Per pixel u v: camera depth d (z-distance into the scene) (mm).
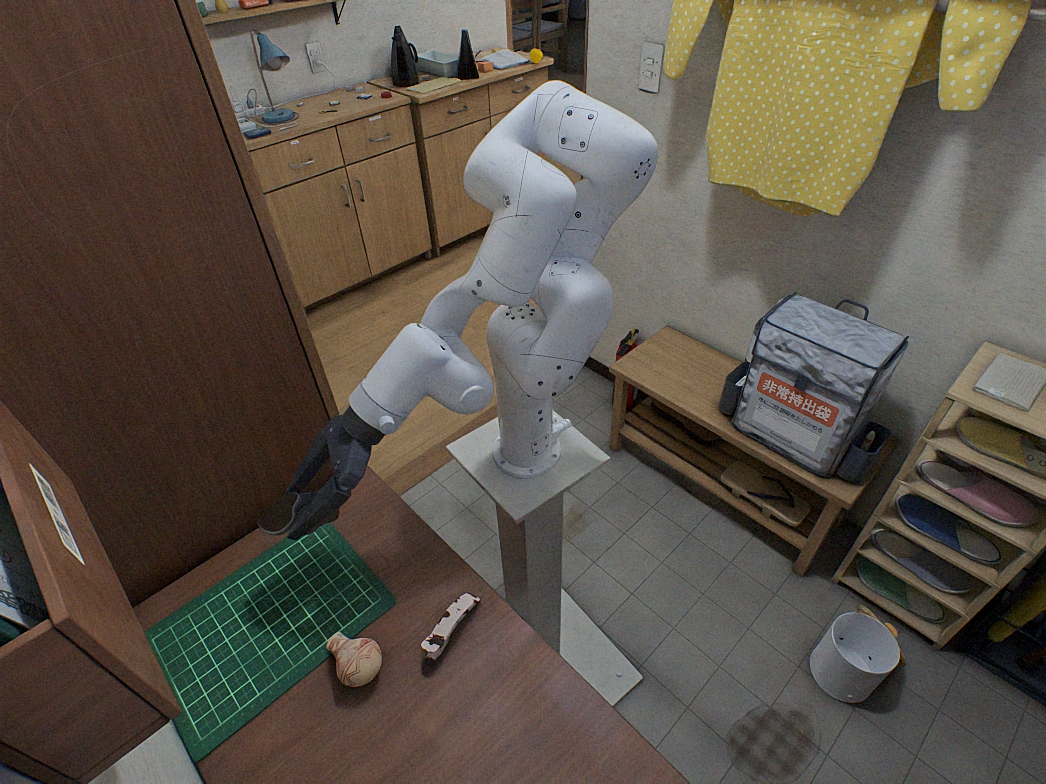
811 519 1918
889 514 1636
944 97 1104
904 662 1589
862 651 1685
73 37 537
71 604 344
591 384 2631
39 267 601
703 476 2062
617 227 2168
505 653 793
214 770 702
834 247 1622
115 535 803
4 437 448
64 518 464
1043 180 1233
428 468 2297
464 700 750
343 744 718
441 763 699
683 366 2042
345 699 757
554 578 1337
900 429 1744
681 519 2081
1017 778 1472
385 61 3173
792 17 1256
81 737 373
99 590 425
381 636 817
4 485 400
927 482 1512
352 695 760
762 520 1918
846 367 1429
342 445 752
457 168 3292
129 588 859
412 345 706
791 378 1565
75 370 670
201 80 622
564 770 688
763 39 1328
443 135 3124
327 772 696
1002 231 1328
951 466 1551
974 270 1405
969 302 1446
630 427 2252
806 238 1667
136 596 874
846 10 1178
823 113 1300
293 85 2906
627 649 1747
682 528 2053
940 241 1427
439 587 869
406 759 703
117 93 579
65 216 596
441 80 3071
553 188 652
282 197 2700
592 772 686
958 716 1581
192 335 746
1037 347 1388
